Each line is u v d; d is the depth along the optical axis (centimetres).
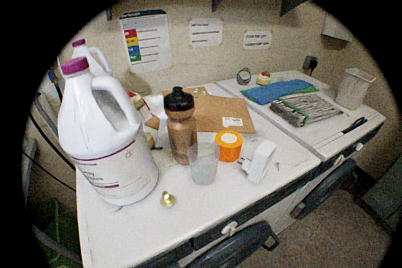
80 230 33.7
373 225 137.8
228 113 66.9
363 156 168.2
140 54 75.0
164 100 34.9
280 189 46.9
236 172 46.9
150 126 59.9
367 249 122.8
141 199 39.3
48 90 61.9
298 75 108.9
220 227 41.1
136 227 35.2
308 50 128.0
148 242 33.2
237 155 48.7
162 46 77.5
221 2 75.3
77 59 21.3
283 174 47.0
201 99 72.8
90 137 24.3
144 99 74.5
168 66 85.8
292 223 140.5
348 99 76.2
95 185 32.3
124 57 72.3
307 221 141.8
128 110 28.1
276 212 68.1
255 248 80.6
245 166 44.2
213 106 69.3
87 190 40.9
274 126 63.4
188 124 38.5
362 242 127.4
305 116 60.6
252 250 81.6
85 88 22.8
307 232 135.0
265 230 60.8
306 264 117.6
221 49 93.9
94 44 62.0
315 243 128.5
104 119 24.8
